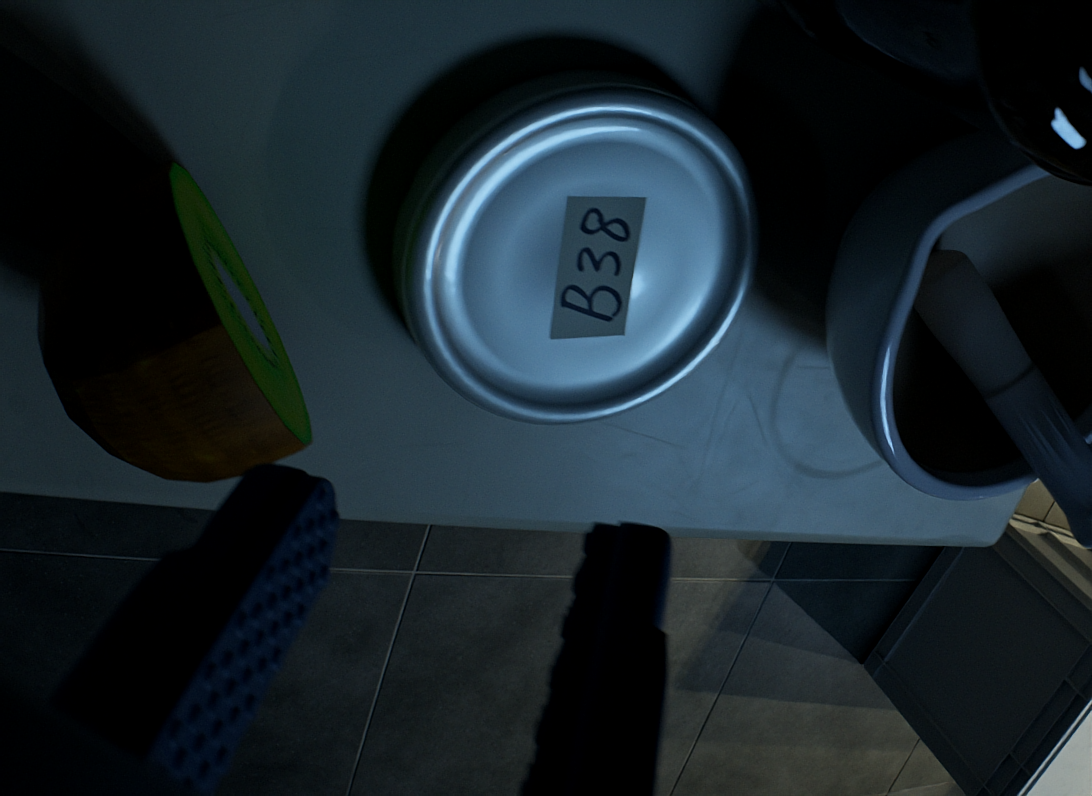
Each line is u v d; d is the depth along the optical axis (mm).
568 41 218
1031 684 1776
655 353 253
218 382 156
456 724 1537
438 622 1433
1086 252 300
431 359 221
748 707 1899
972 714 1832
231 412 159
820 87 257
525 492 265
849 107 264
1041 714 1743
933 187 241
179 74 179
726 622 1757
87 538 1099
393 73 201
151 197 157
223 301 162
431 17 200
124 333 148
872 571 1905
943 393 300
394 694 1447
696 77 238
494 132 205
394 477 242
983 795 1764
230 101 186
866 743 2172
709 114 244
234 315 166
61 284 150
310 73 192
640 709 108
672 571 1634
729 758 1942
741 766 1974
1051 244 301
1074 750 1743
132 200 157
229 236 197
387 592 1364
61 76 167
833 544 1811
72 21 164
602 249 231
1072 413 304
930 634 1946
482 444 252
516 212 217
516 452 258
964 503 367
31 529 1056
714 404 286
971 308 273
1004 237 298
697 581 1674
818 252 281
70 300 149
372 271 217
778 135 257
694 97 240
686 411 282
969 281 274
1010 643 1829
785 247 274
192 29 176
